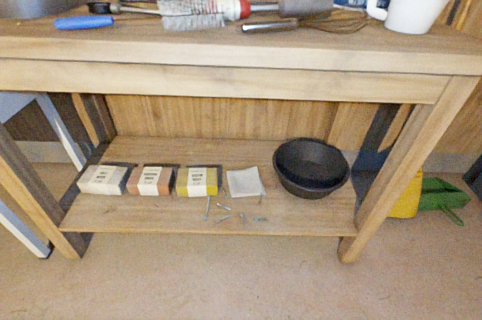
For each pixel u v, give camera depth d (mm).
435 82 541
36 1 528
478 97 1189
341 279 1013
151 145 1246
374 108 1225
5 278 965
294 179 1099
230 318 895
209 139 1301
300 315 911
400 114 1248
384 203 802
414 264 1073
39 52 462
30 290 937
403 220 1241
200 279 991
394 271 1047
